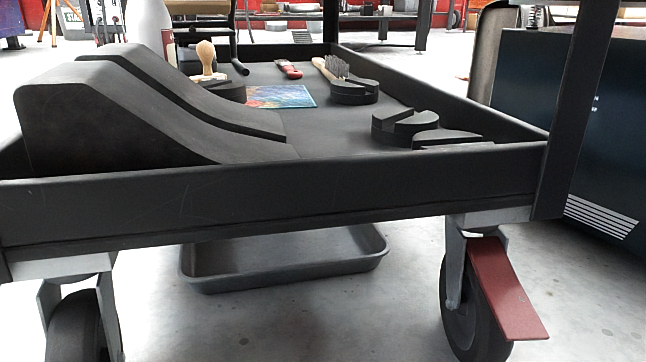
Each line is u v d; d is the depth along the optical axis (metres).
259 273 0.515
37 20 3.959
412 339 0.463
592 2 0.299
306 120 0.559
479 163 0.336
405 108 0.509
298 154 0.440
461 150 0.330
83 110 0.280
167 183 0.284
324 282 0.553
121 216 0.286
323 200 0.316
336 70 0.757
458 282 0.404
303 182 0.307
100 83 0.290
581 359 0.440
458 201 0.348
